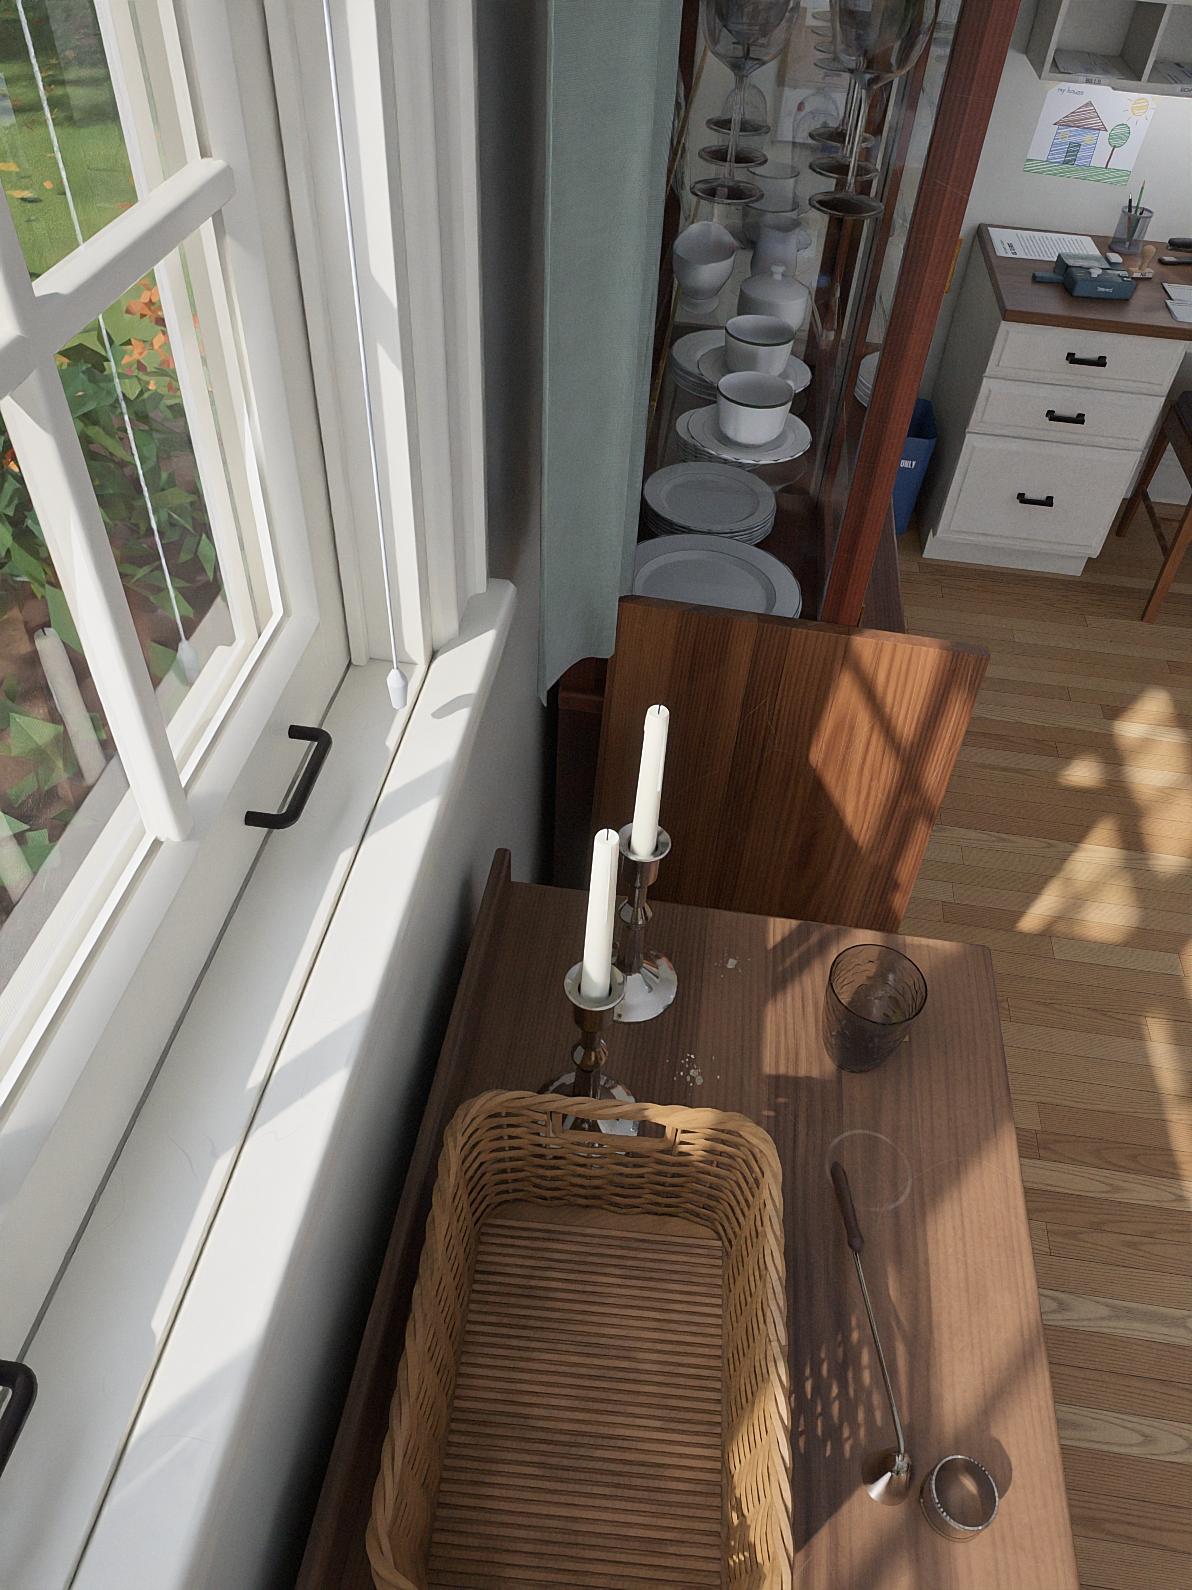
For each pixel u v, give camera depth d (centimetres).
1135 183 300.9
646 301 90.0
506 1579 73.1
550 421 81.0
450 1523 74.8
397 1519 66.1
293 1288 50.9
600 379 83.9
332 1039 58.3
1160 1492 159.8
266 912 63.9
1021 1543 76.5
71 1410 45.5
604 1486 76.9
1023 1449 80.6
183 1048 57.5
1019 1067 208.3
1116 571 330.4
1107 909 237.0
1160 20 255.0
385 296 62.1
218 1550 59.6
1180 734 279.1
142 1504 43.3
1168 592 324.0
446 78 61.5
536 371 111.9
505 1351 82.6
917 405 333.2
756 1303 76.8
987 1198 93.9
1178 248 295.0
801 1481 78.4
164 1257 50.0
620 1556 74.0
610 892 74.2
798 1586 74.0
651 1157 85.6
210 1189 52.3
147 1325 47.9
